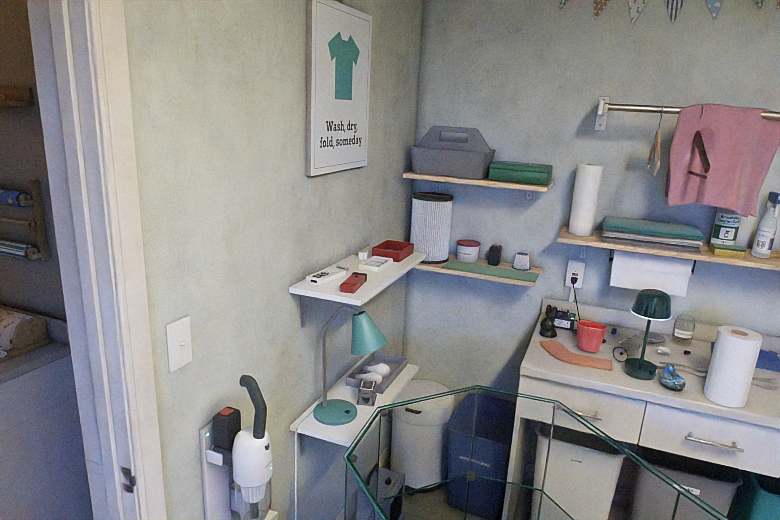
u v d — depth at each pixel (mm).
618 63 2135
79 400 1165
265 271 1521
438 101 2428
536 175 2157
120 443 1151
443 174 2277
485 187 2447
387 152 2218
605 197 2275
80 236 1024
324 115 1660
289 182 1568
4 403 1695
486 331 2617
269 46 1385
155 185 1103
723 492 1976
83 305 1069
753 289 2158
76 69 942
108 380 1114
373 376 2032
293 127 1545
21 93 1705
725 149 1806
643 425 1852
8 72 1719
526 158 2352
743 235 2125
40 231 1817
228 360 1422
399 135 2313
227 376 1428
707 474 2242
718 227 2070
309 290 1630
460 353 2696
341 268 1838
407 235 2601
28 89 1690
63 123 970
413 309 2730
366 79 1893
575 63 2191
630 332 2290
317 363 1909
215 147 1254
